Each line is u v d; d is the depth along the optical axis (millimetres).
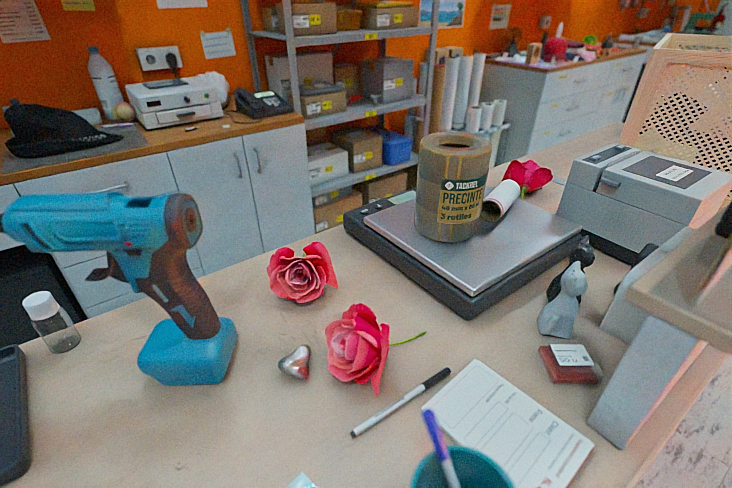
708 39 940
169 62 1702
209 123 1568
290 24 1567
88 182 1285
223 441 421
